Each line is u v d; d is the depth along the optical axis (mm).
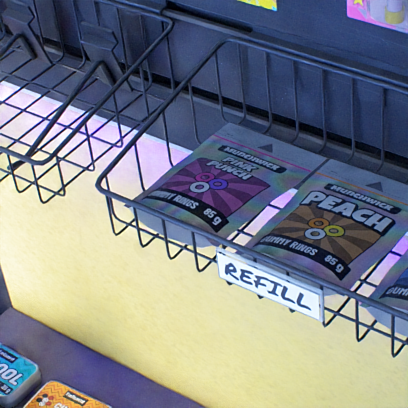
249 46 836
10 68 1060
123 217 1127
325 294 711
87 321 1302
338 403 1085
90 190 1135
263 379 1142
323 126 839
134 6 896
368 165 842
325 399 1095
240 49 854
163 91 940
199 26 867
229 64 871
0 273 1367
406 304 679
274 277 697
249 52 846
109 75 917
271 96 863
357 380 1044
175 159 1019
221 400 1219
